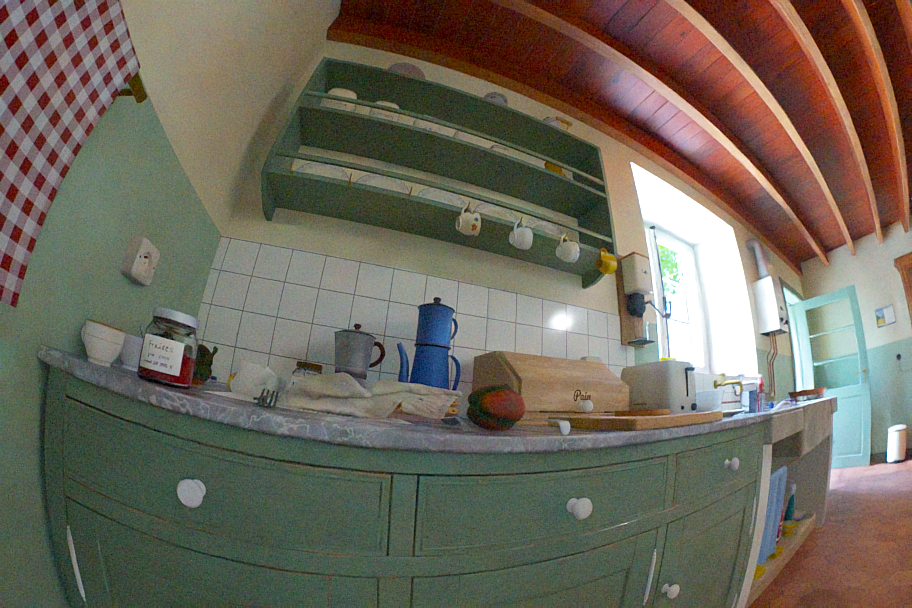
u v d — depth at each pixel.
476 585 0.334
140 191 0.400
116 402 0.237
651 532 0.448
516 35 1.315
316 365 0.771
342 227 1.009
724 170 1.933
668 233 2.406
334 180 0.828
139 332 0.474
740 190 2.082
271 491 0.290
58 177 0.153
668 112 1.601
